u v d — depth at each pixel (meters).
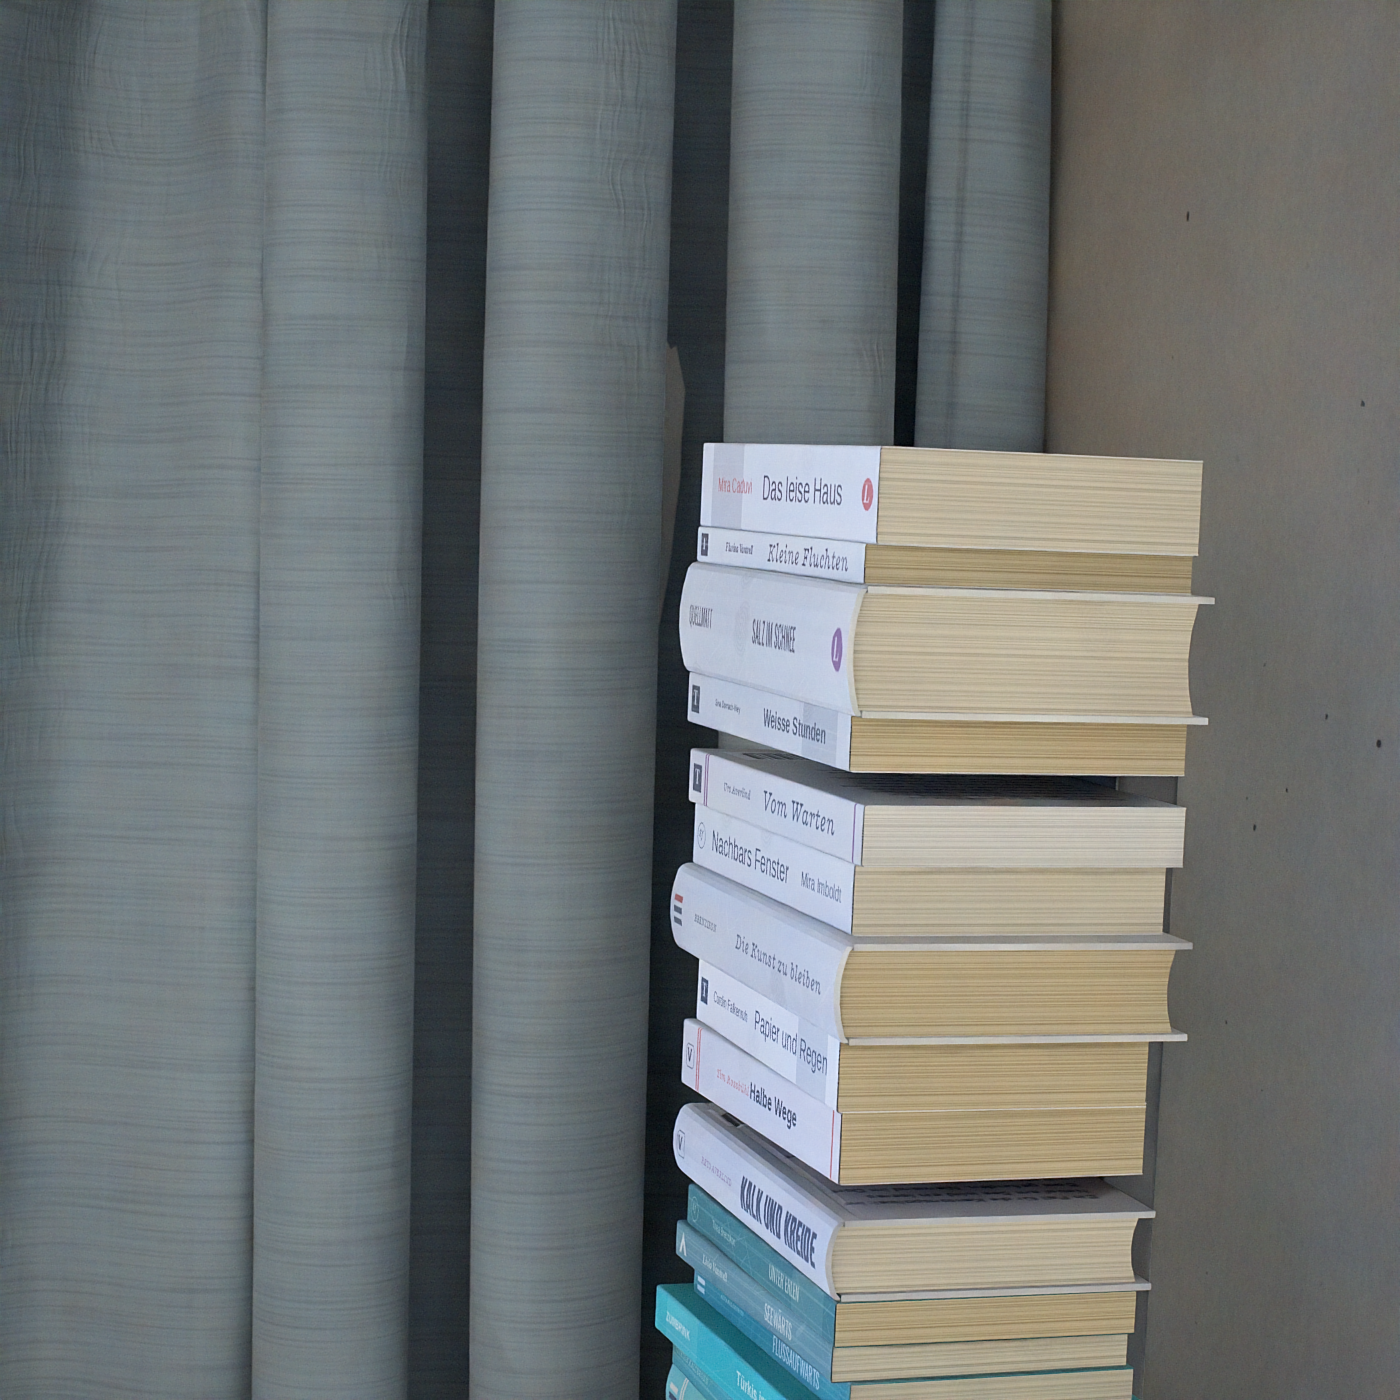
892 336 1.804
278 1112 1.728
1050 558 1.149
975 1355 1.172
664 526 1.968
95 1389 1.764
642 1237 1.802
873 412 1.788
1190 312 1.758
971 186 1.881
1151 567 1.162
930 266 1.882
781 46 1.777
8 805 1.743
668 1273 1.994
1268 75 1.671
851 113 1.777
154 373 1.764
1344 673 1.580
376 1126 1.730
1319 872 1.601
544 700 1.728
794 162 1.775
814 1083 1.168
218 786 1.741
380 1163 1.732
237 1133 1.748
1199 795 1.736
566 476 1.727
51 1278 1.772
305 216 1.700
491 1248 1.746
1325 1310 1.585
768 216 1.779
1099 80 1.884
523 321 1.726
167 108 1.763
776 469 1.224
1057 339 1.939
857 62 1.777
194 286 1.752
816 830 1.175
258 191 1.727
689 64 1.933
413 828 1.747
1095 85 1.889
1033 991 1.146
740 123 1.793
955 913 1.151
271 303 1.715
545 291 1.723
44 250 1.733
